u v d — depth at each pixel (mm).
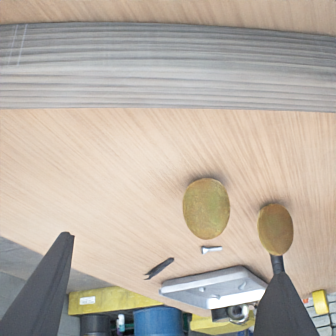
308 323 71
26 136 354
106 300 4353
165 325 4139
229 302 1032
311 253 766
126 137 368
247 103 264
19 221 520
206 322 3853
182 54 238
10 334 55
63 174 418
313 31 266
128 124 351
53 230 554
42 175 417
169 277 824
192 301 972
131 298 4252
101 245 619
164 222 552
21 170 405
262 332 83
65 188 446
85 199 473
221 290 981
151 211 517
